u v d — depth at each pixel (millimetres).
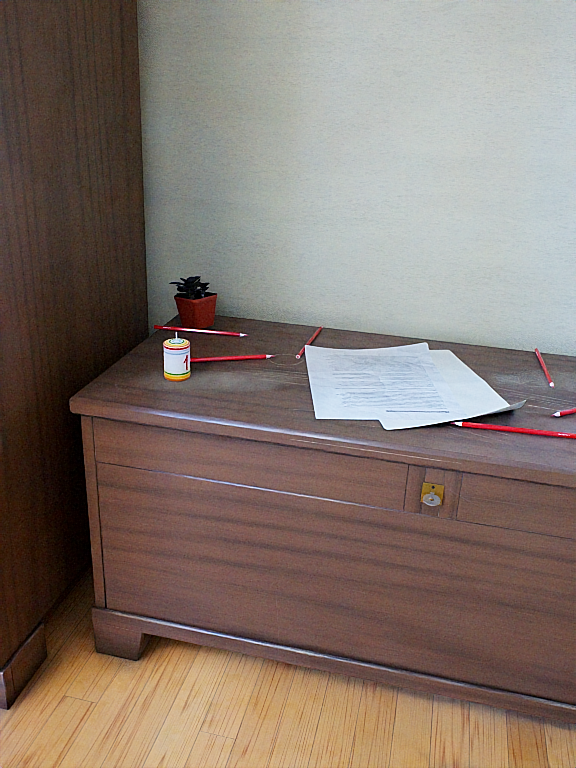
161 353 1202
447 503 961
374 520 998
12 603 1088
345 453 957
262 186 1336
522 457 917
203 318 1307
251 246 1385
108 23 1145
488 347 1298
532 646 1015
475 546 976
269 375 1133
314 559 1046
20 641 1125
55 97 1026
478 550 977
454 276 1316
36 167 1002
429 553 997
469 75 1187
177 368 1084
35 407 1080
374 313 1378
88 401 1024
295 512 1023
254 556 1069
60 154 1058
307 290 1392
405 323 1371
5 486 1029
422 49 1189
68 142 1075
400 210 1294
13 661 1101
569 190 1217
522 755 1069
